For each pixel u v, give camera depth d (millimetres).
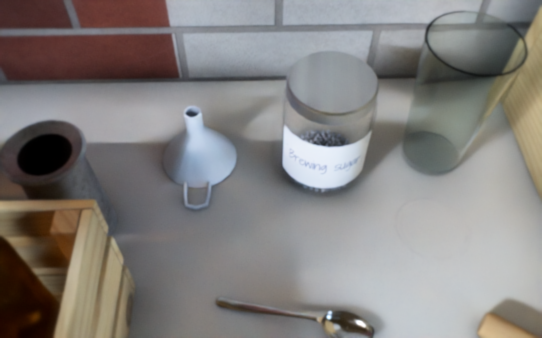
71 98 605
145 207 515
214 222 505
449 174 542
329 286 466
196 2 536
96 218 353
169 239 494
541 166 518
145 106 598
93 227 346
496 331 420
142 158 552
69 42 572
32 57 588
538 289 465
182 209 514
